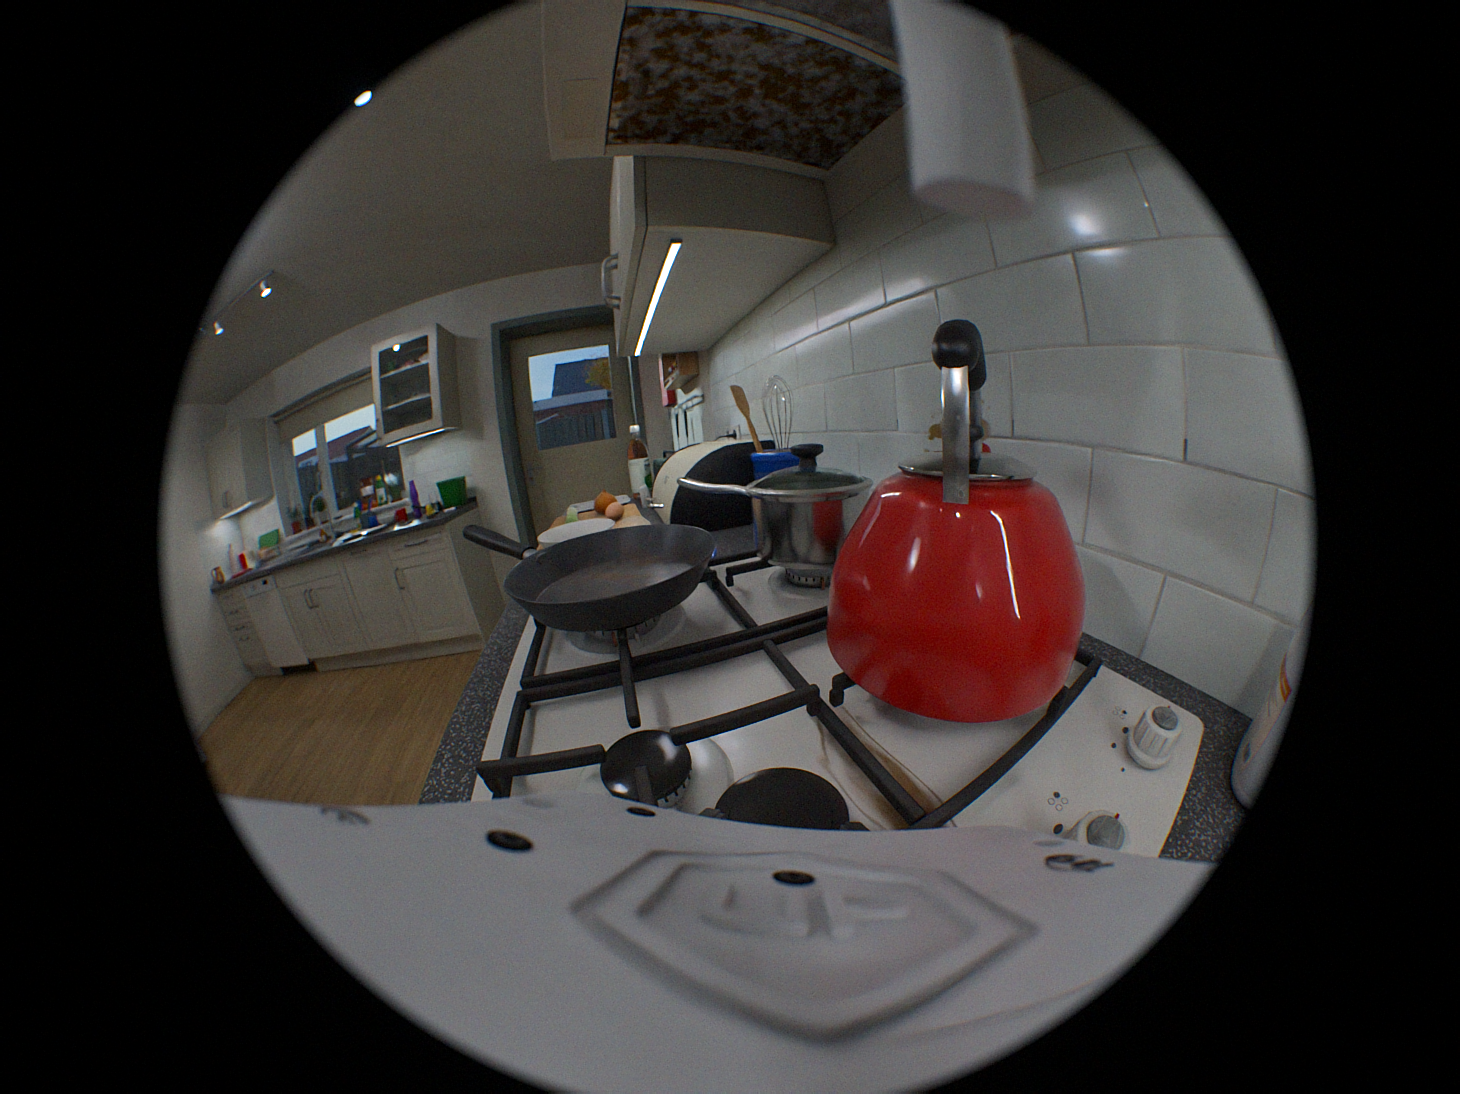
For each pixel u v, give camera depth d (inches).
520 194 41.76
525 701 10.03
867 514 8.90
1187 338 4.26
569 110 8.48
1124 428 7.79
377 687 57.57
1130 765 4.50
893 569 7.35
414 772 37.91
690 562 17.35
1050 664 5.62
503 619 17.39
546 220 53.67
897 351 18.19
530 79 16.06
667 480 34.76
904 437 19.56
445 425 69.45
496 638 15.40
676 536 18.64
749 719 7.98
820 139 13.24
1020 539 5.92
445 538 67.12
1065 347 9.18
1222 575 4.55
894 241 15.25
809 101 9.89
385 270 43.30
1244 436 3.17
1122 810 3.62
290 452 59.88
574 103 8.09
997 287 10.99
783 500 15.23
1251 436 2.89
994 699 5.93
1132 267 5.09
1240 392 2.91
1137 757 4.32
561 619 11.34
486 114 19.09
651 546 19.13
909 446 19.35
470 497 85.40
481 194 36.93
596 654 13.47
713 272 23.82
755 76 8.12
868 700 9.90
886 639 7.23
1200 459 5.06
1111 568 9.20
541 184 41.09
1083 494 10.08
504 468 87.86
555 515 106.20
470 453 83.14
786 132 12.75
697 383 60.17
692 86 8.63
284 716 36.64
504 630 16.19
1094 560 9.94
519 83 15.99
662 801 6.71
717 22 4.42
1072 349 8.90
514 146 28.49
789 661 11.29
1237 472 3.70
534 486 101.90
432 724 49.99
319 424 61.76
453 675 66.33
